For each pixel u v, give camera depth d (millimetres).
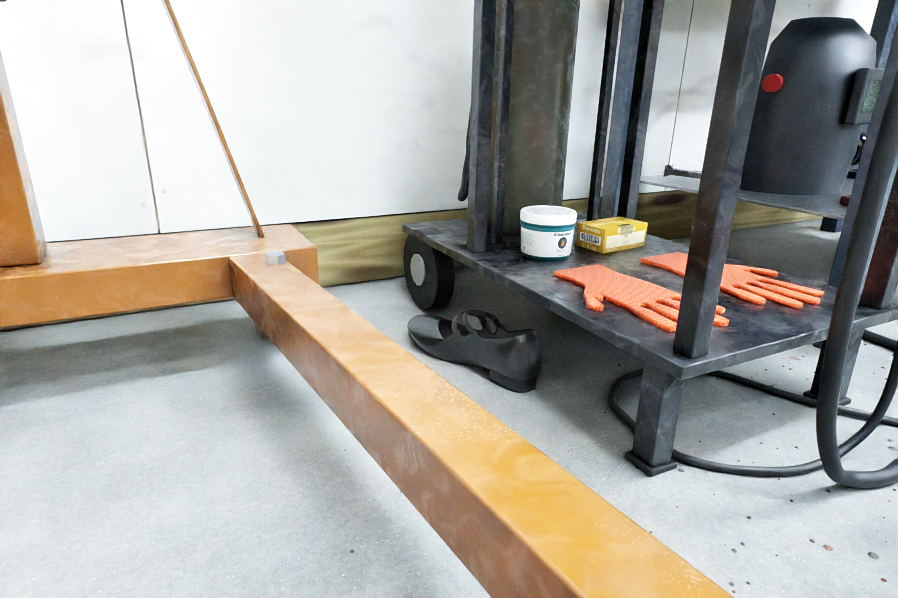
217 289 771
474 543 331
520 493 321
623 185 1031
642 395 614
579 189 1405
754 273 830
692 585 265
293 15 996
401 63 1108
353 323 549
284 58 1010
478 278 1256
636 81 974
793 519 561
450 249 932
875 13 1576
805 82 1049
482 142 854
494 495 319
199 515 550
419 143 1174
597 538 291
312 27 1016
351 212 1150
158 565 493
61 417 707
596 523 301
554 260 873
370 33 1064
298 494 579
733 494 593
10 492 579
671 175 1359
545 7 898
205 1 932
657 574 270
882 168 472
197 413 719
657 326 631
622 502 577
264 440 666
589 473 619
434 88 1154
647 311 663
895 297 1186
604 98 975
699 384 814
